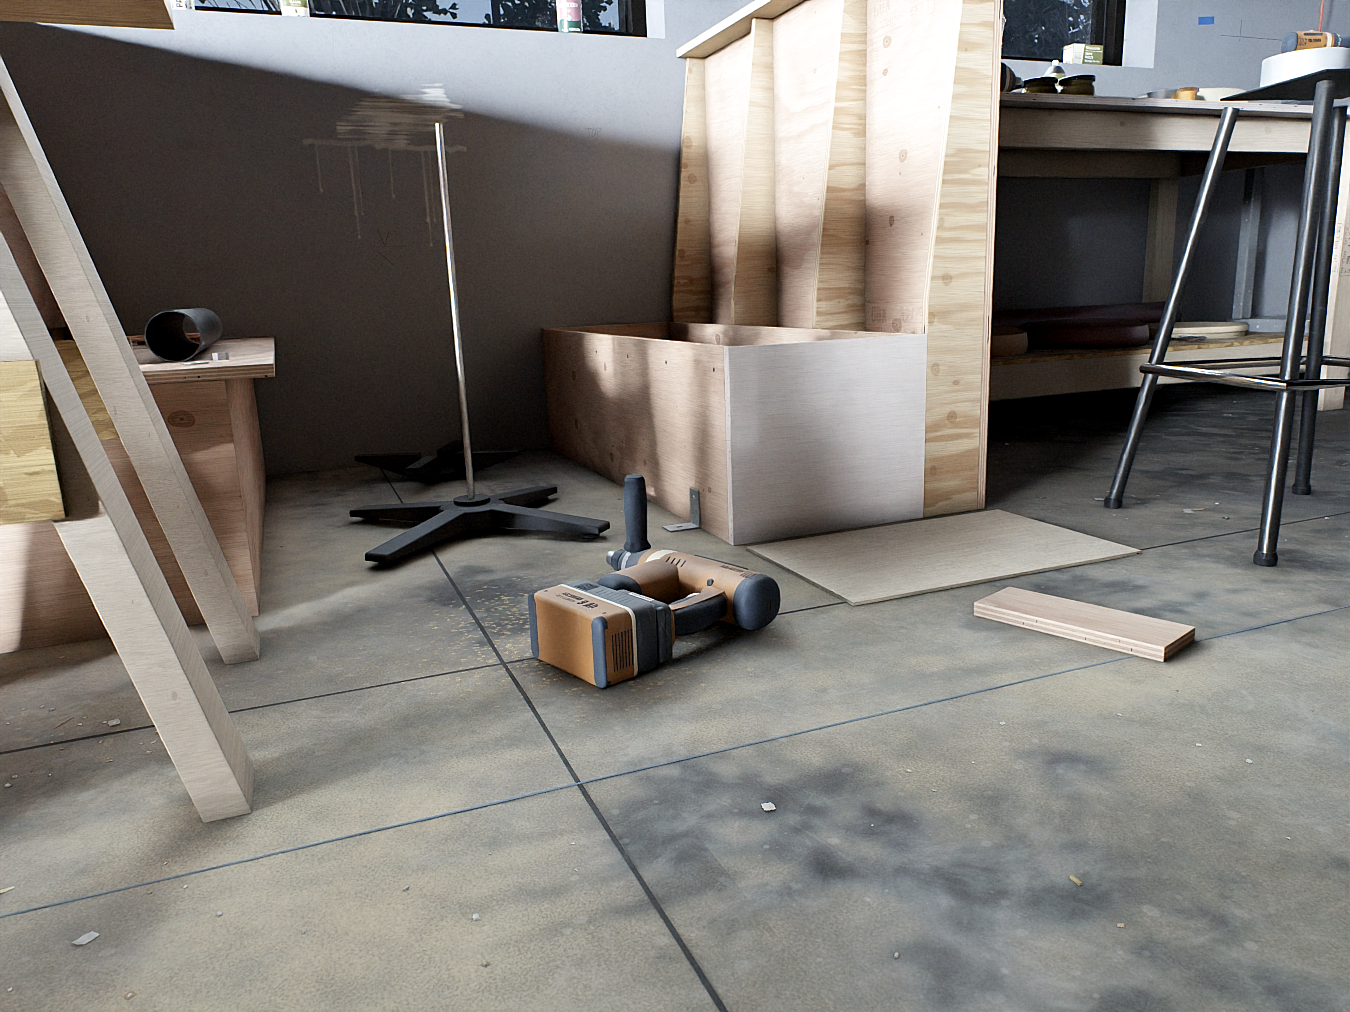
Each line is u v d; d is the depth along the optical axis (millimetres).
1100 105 2329
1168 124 2485
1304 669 1055
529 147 2574
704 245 2783
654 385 1903
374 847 783
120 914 709
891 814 801
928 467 1766
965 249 1702
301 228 2406
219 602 1174
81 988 633
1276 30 3471
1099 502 1848
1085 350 2642
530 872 741
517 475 2352
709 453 1691
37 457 719
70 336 2267
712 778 871
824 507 1698
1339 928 644
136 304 2304
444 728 993
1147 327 2744
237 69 2286
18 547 1246
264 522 1955
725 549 1623
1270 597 1286
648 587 1238
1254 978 602
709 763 899
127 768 934
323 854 776
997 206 3171
